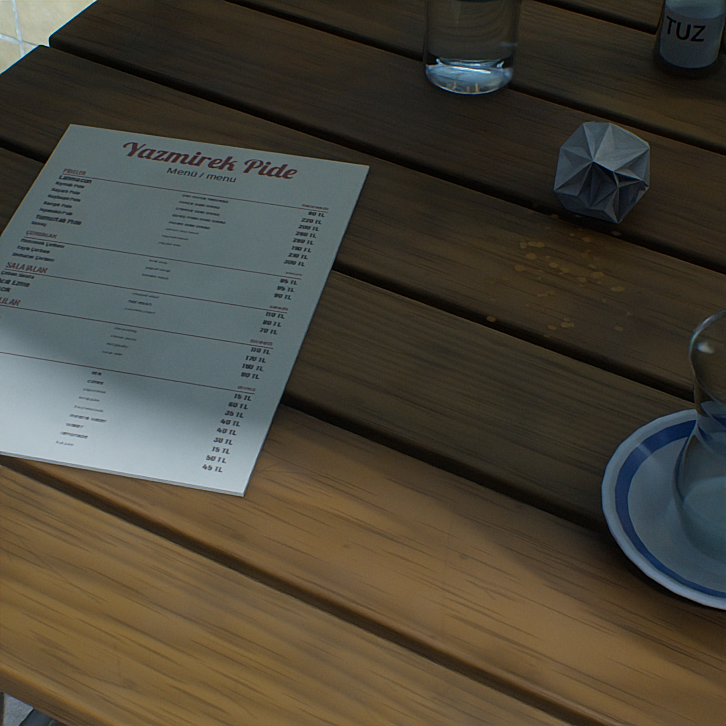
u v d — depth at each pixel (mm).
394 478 688
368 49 922
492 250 795
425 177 837
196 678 615
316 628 632
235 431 704
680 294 772
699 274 782
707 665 619
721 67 908
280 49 922
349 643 626
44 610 638
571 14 948
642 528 652
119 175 835
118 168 839
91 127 865
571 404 719
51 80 901
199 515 674
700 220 811
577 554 658
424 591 645
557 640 628
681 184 832
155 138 858
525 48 922
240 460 692
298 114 877
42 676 616
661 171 840
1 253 791
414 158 849
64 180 832
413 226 809
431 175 848
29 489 684
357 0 959
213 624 633
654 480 673
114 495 682
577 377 731
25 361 736
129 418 710
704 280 779
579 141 808
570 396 722
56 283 775
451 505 677
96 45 925
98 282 775
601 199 792
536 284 777
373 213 816
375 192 828
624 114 877
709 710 605
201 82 899
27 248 793
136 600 642
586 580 648
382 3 957
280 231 802
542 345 755
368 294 772
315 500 679
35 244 795
